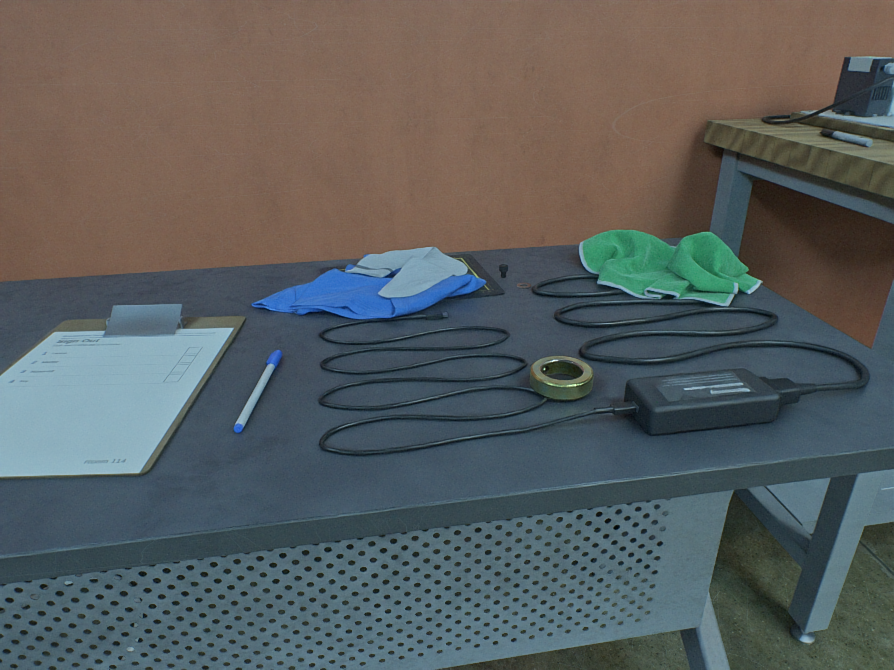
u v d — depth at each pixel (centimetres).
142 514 47.9
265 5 112.4
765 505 129.9
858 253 156.3
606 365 68.1
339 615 70.6
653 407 55.1
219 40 113.5
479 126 127.7
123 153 118.9
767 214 147.4
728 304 80.5
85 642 66.1
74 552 45.0
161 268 129.4
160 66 113.8
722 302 81.1
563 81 126.7
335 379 66.1
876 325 167.1
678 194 141.4
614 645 122.5
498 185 133.6
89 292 89.1
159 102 116.2
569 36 123.2
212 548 46.8
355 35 116.9
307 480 51.3
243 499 49.3
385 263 94.3
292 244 131.7
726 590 134.2
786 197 146.3
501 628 76.0
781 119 131.8
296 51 116.4
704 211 144.3
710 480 52.4
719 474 52.3
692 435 56.3
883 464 55.1
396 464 53.0
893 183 88.5
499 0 118.4
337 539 48.5
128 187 121.6
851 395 62.0
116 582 63.4
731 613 128.9
